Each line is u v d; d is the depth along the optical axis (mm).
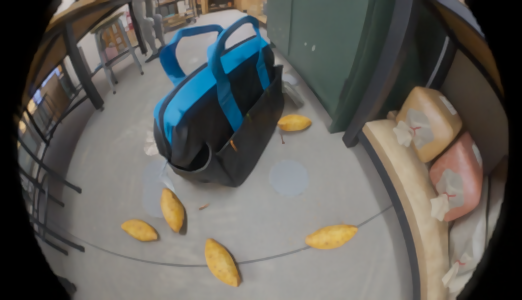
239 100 322
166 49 221
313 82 456
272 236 294
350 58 264
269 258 267
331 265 245
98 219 255
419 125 226
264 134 410
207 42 1084
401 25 135
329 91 382
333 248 248
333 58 321
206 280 226
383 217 295
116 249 219
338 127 440
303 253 268
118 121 525
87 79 408
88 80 419
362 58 252
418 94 224
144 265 218
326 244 246
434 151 201
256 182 371
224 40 203
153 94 627
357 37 219
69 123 600
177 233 286
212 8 3315
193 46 1052
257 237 293
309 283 224
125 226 232
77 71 311
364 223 297
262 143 407
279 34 631
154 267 222
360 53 243
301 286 222
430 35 166
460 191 106
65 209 209
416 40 195
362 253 250
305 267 248
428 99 200
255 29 312
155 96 614
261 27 1381
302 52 471
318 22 321
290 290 217
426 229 156
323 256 260
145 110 554
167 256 247
